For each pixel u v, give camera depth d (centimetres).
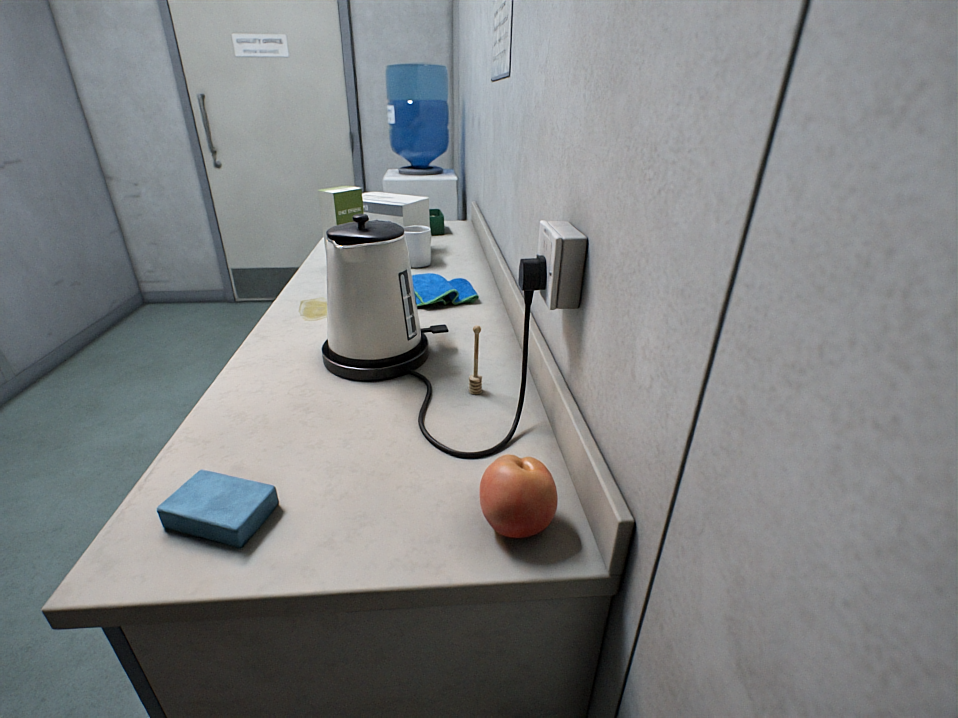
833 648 21.4
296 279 119.9
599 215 49.1
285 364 81.2
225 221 318.4
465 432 64.6
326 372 78.8
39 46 256.1
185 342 286.6
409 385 75.3
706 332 30.6
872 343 19.1
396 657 50.1
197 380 247.7
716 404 29.7
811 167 21.8
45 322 254.7
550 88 66.8
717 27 28.5
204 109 288.4
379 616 46.9
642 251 39.4
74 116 280.1
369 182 316.8
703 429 31.2
